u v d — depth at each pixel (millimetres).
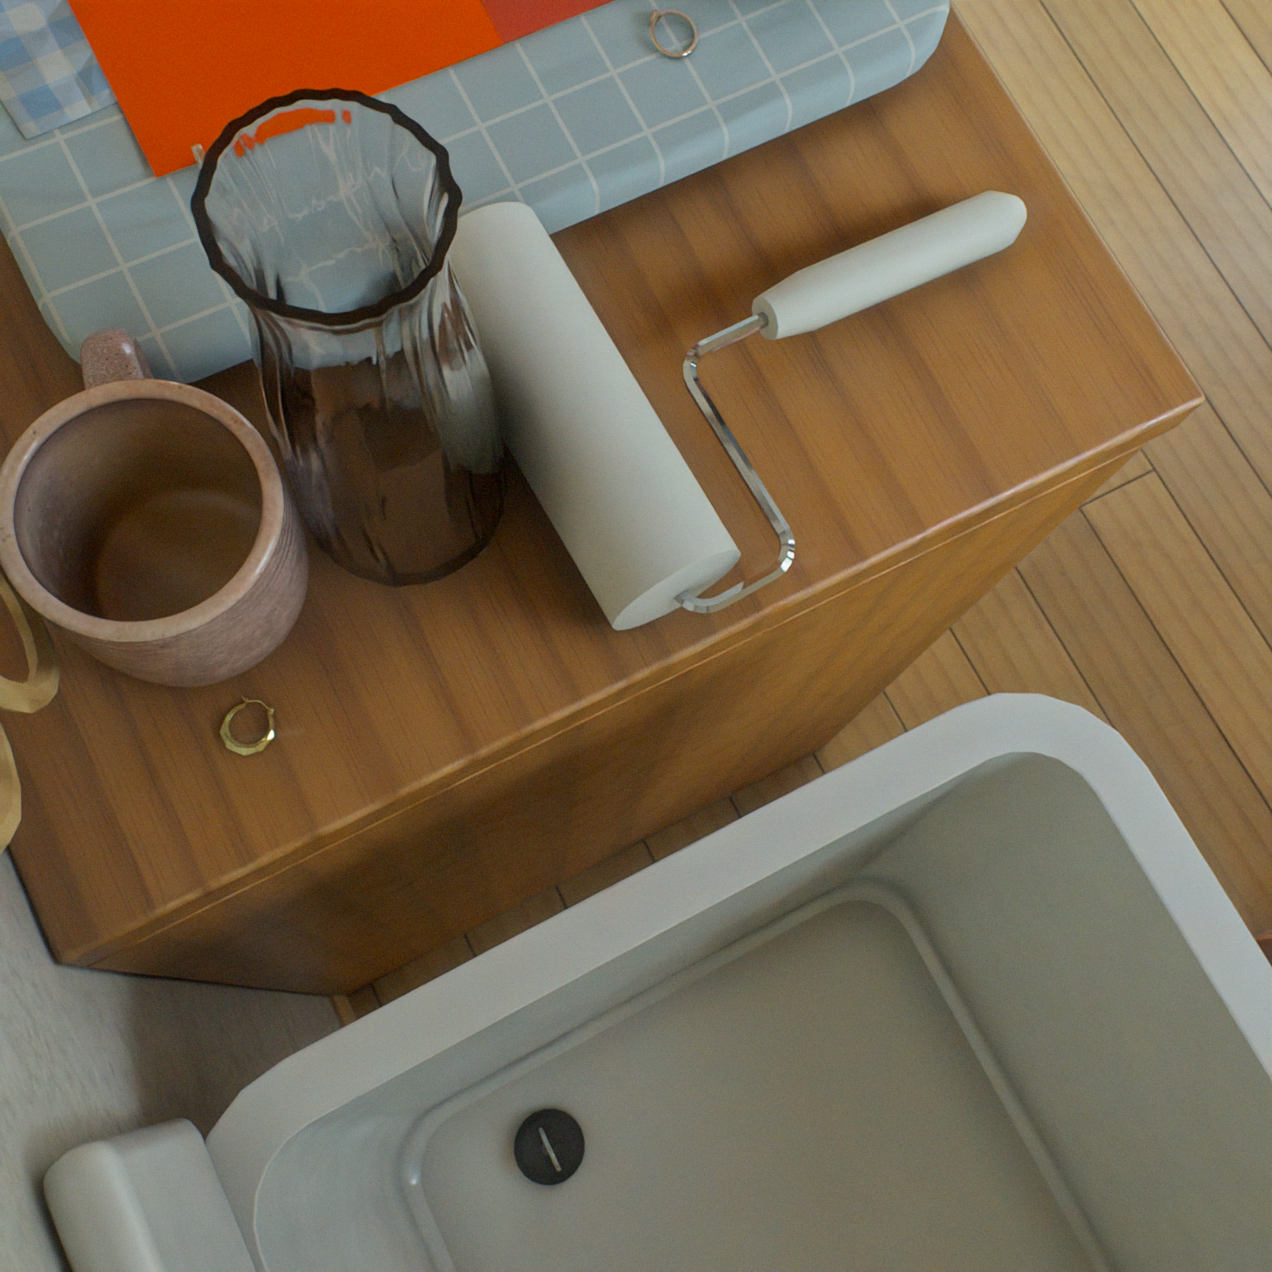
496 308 523
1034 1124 759
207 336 535
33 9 565
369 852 604
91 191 547
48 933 504
